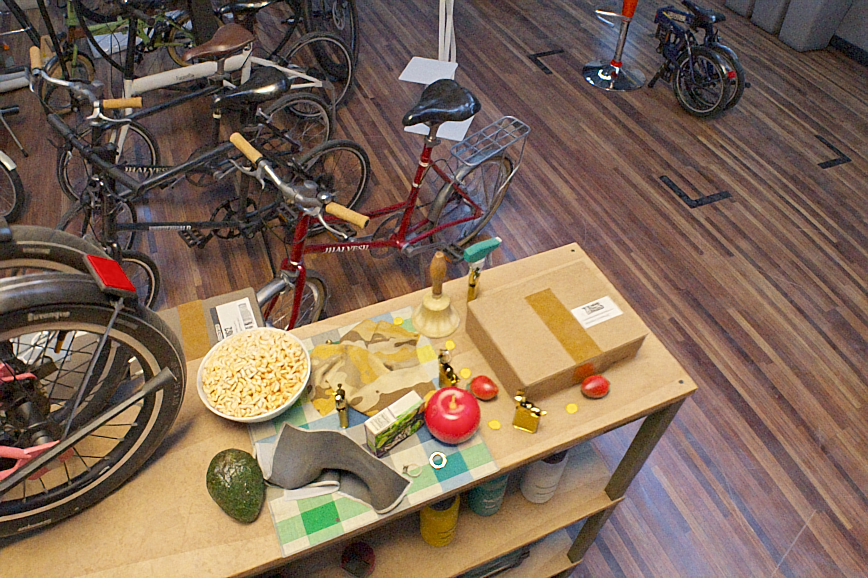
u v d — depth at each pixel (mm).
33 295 548
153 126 3190
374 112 3289
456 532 1217
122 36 3819
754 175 2987
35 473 621
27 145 3104
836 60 3918
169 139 3109
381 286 2456
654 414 1010
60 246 677
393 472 826
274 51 3382
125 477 796
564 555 1617
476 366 951
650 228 2709
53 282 566
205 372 847
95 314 611
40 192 2835
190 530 775
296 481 808
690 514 1854
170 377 654
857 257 2622
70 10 2899
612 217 2754
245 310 1215
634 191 2879
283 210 2242
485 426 882
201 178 2531
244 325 1190
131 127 2540
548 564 1601
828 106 3491
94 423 624
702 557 1765
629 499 1886
